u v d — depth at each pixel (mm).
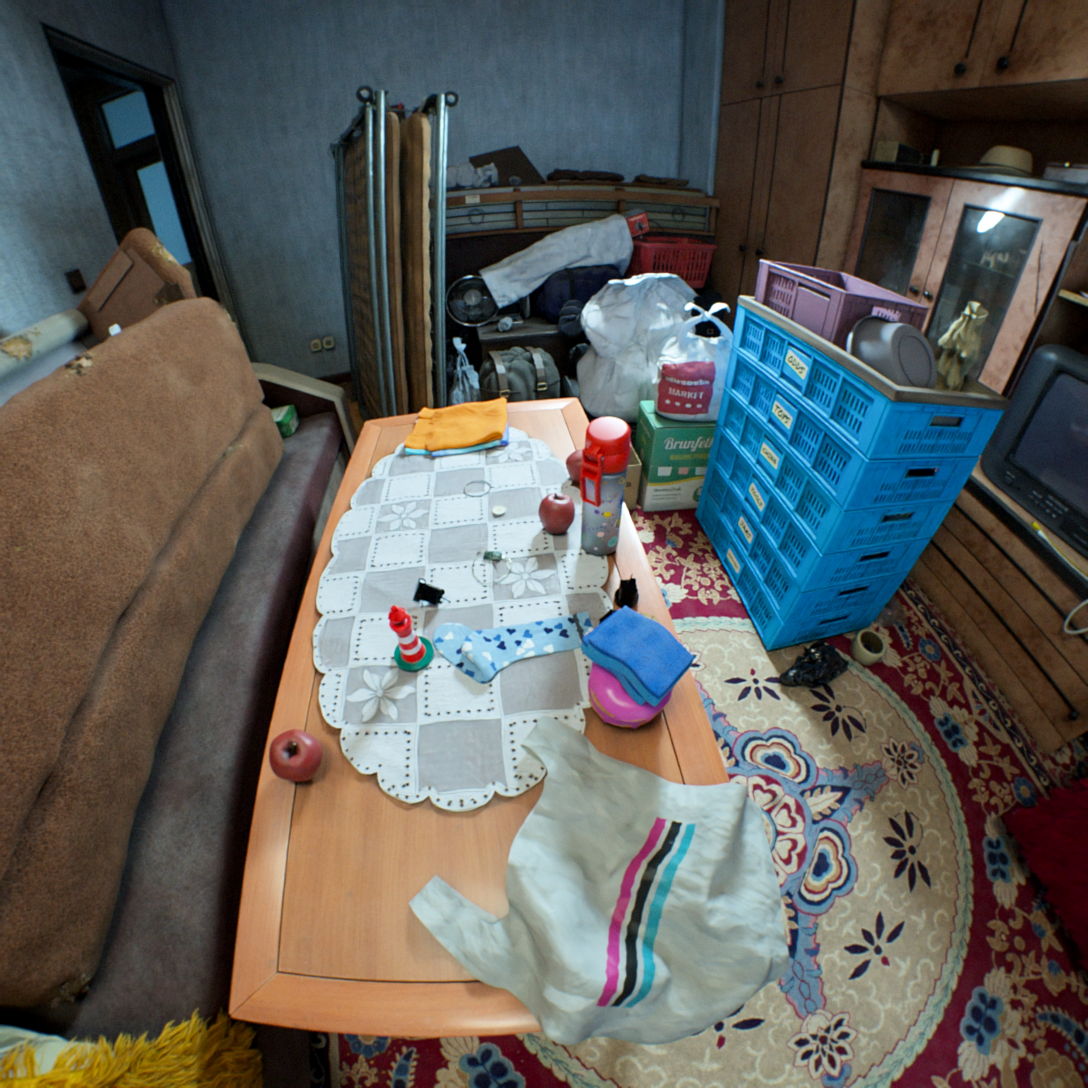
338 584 713
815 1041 464
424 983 314
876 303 710
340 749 508
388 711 546
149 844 477
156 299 841
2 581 342
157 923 395
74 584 453
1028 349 828
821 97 1048
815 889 684
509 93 1725
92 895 349
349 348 2173
